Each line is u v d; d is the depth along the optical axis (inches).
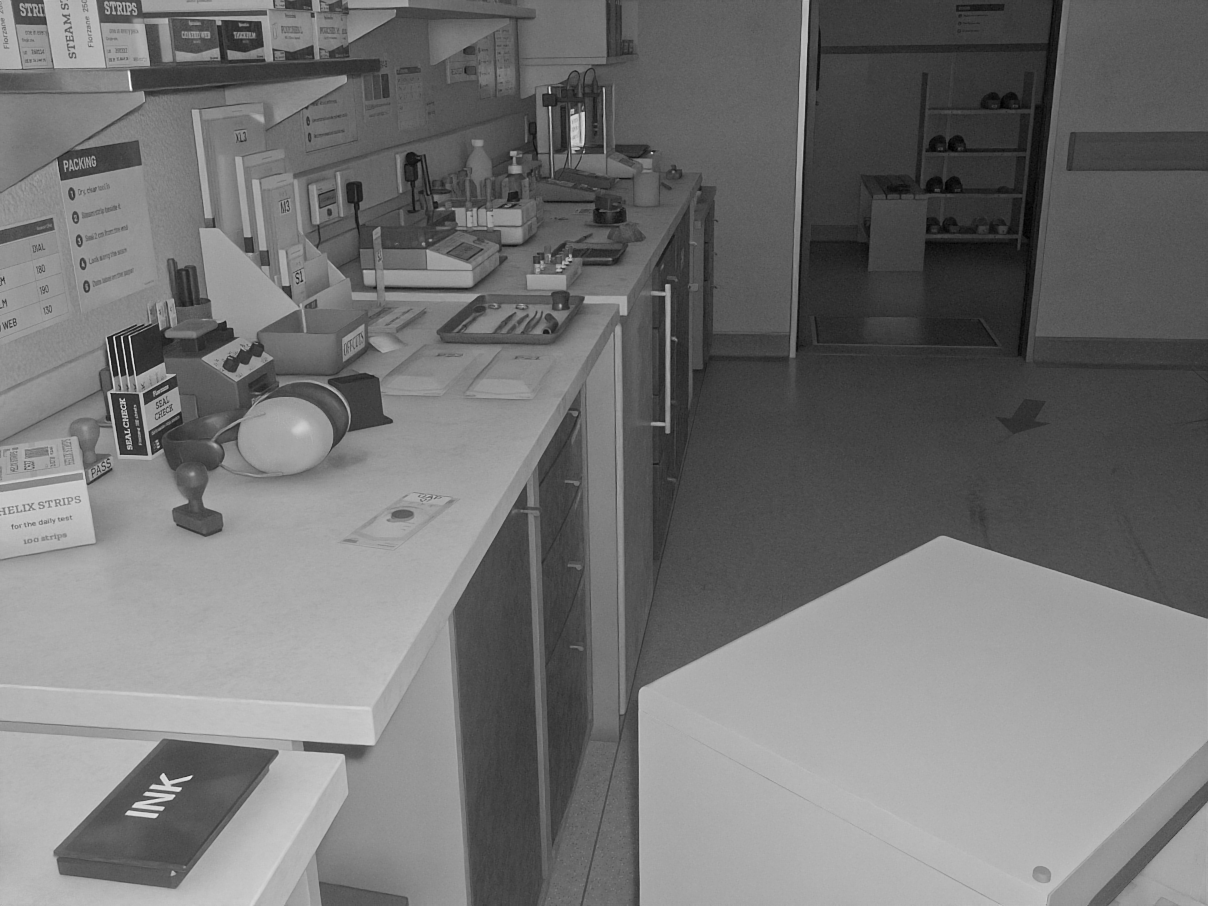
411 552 40.73
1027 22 297.03
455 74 125.47
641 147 188.97
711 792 44.27
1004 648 48.08
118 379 49.85
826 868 40.72
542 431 53.48
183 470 41.86
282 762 28.89
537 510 61.83
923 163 299.67
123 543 41.85
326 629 35.45
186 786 26.87
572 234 107.63
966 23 298.83
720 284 202.42
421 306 79.00
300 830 26.51
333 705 31.38
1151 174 187.34
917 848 37.49
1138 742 41.56
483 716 54.15
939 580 54.18
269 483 47.38
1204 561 123.13
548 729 71.52
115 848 24.82
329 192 85.84
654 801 46.97
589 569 85.16
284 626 35.67
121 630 35.58
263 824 26.60
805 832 41.06
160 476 48.35
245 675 32.92
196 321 56.14
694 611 114.08
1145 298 193.59
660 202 128.05
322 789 27.85
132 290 64.29
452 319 72.07
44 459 42.02
